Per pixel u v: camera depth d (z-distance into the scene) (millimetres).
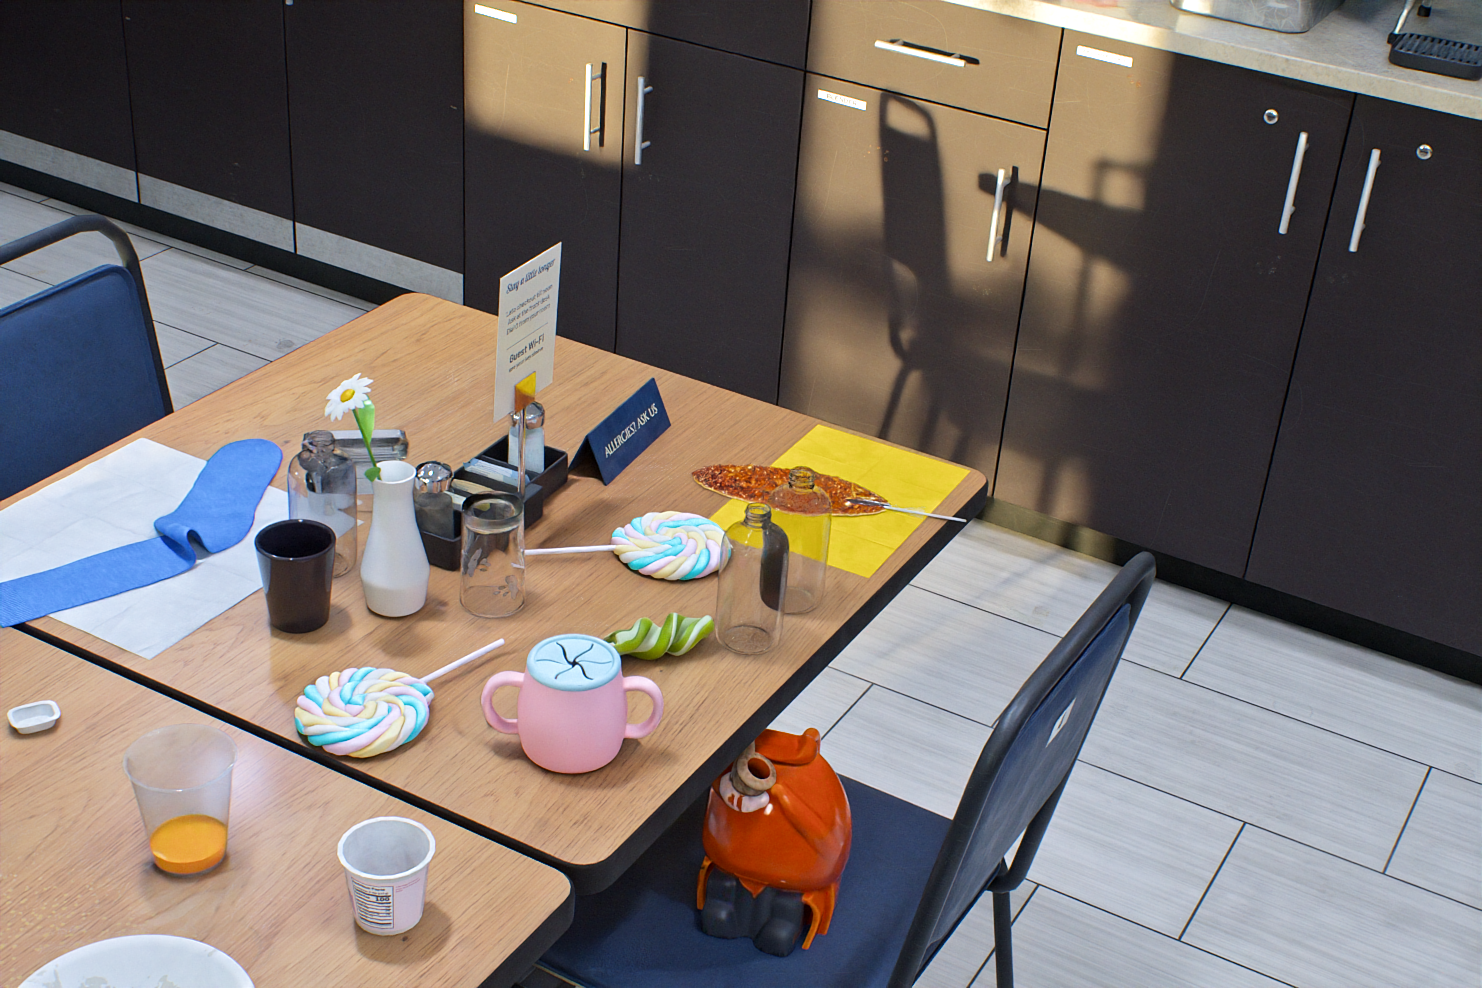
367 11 3652
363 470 1956
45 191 4403
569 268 3578
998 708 2996
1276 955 2568
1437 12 3026
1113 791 2841
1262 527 3119
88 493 1894
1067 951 2545
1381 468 2980
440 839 1502
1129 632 1806
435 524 1826
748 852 1805
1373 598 3077
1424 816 2846
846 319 3334
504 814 1533
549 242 3575
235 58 3859
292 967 1374
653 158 3388
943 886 1580
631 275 3516
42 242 2121
